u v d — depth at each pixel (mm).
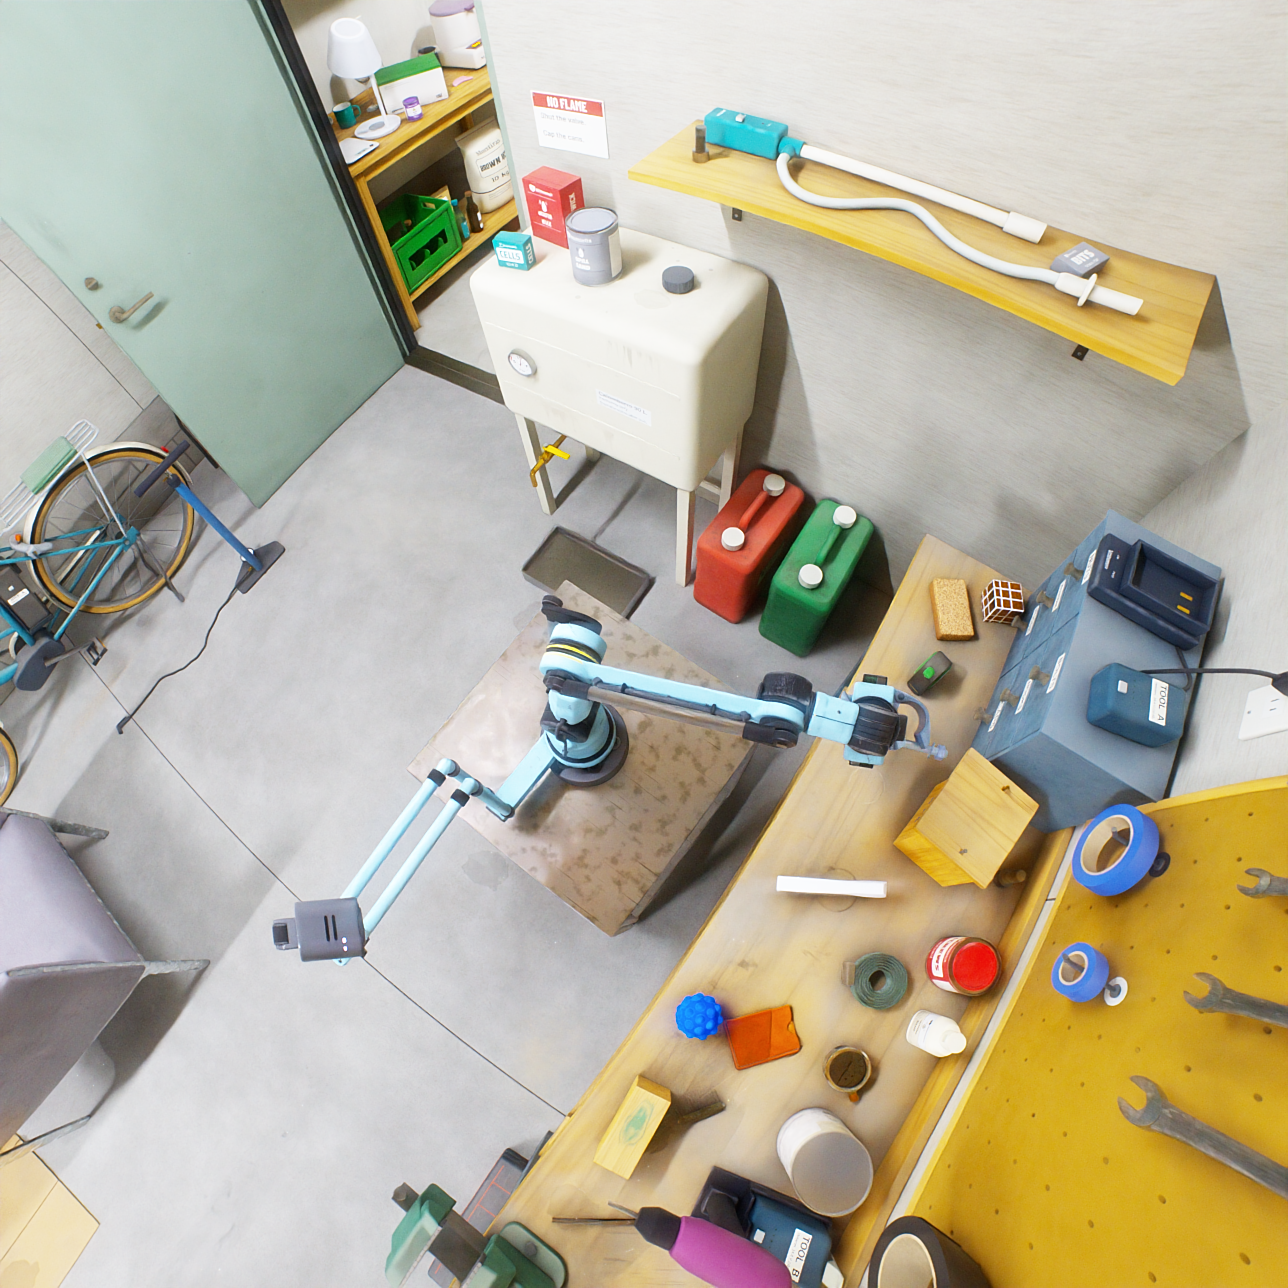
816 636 1863
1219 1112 414
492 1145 1499
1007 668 1008
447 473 2409
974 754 838
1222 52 660
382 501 2390
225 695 2133
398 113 2167
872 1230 685
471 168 2645
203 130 1467
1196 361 889
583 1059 1583
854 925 910
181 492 1841
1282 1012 378
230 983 1729
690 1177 783
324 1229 1428
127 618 2323
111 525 2038
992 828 794
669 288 1265
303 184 1794
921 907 907
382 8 2112
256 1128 1546
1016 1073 622
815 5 817
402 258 2498
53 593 1901
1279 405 867
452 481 2391
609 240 1211
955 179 906
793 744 623
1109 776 686
